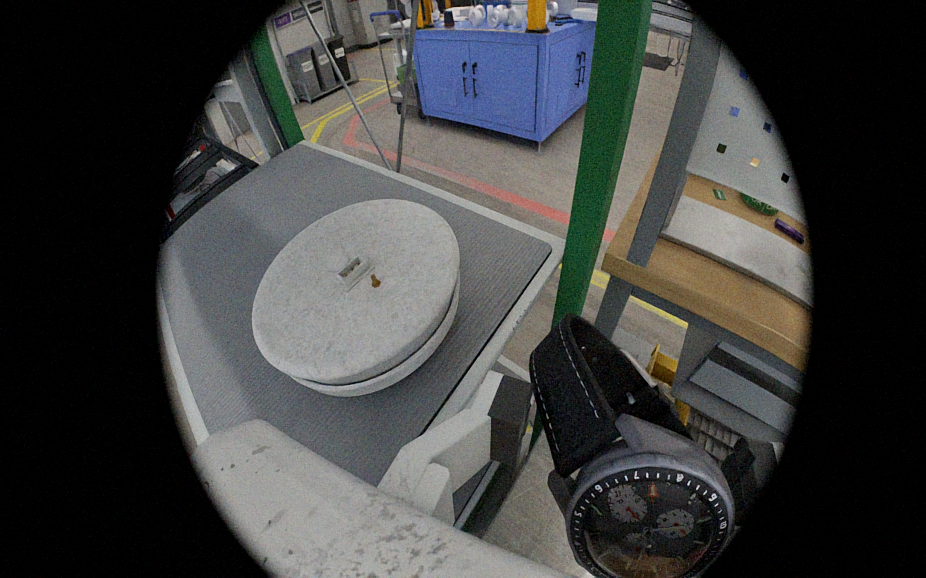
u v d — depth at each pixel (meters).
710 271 0.382
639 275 0.405
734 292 0.358
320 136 3.141
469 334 0.298
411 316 0.219
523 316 0.317
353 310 0.226
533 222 1.904
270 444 0.058
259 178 0.561
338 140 3.000
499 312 0.312
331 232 0.289
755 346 0.376
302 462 0.056
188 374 0.288
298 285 0.248
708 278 0.375
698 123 0.254
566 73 2.248
